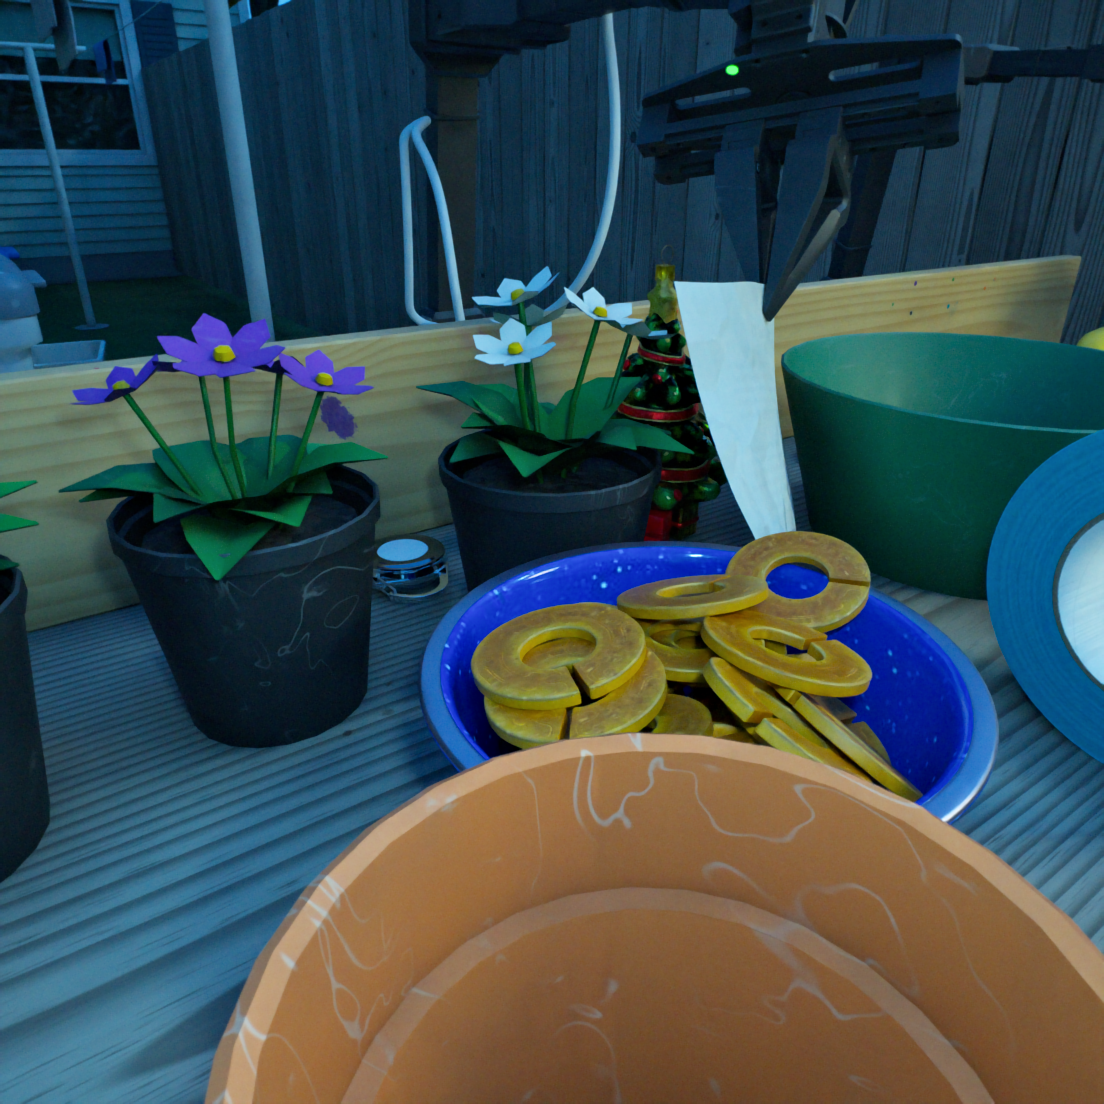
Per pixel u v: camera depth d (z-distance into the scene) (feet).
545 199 9.445
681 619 0.871
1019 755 1.016
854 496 1.412
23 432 1.170
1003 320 2.610
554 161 9.136
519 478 1.172
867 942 0.437
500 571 1.114
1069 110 4.929
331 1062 0.364
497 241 10.496
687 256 7.830
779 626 0.831
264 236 18.267
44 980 0.731
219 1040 0.682
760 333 1.239
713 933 0.476
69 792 0.951
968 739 0.683
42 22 7.433
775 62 1.230
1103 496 0.932
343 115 13.348
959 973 0.391
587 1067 0.507
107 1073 0.656
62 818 0.913
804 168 1.193
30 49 15.915
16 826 0.834
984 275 2.454
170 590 0.898
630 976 0.492
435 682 0.755
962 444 1.213
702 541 1.591
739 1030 0.486
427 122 2.192
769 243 1.309
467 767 0.649
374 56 11.983
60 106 29.318
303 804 0.936
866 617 0.906
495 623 0.915
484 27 1.909
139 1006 0.709
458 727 0.695
